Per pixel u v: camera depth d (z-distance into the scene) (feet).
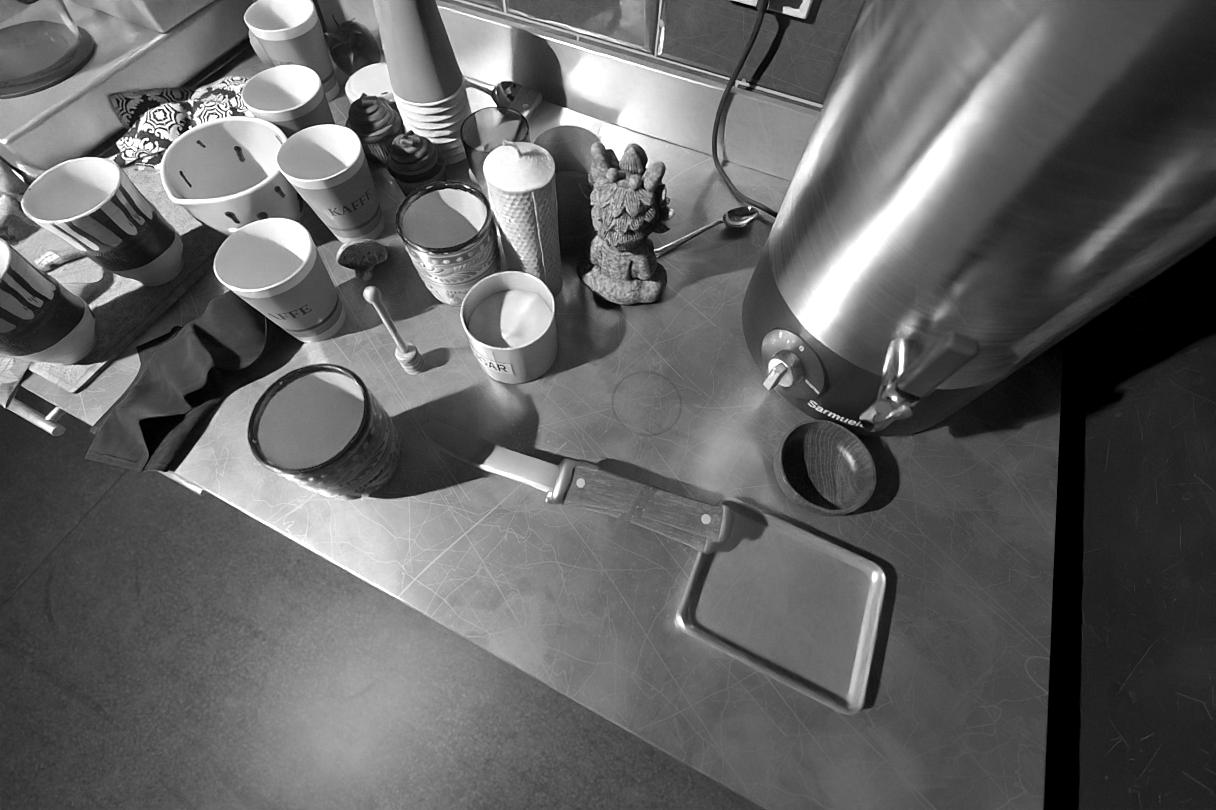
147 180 1.893
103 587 4.020
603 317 1.652
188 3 2.039
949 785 1.099
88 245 1.444
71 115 1.844
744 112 1.814
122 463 1.397
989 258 0.853
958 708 1.165
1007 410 1.515
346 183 1.548
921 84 0.774
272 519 1.342
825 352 1.252
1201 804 1.017
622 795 3.458
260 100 1.752
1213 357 1.368
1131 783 1.153
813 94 1.711
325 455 1.365
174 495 4.363
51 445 4.556
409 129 1.874
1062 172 0.708
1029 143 0.705
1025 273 0.850
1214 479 1.241
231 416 1.476
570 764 3.533
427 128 1.833
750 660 1.165
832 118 1.002
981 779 1.105
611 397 1.519
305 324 1.494
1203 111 0.598
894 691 1.179
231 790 3.445
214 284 1.695
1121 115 0.632
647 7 1.719
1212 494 1.231
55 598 3.979
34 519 4.256
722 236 1.820
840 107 0.969
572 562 1.301
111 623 3.903
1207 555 1.188
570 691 1.171
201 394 1.497
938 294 0.954
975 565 1.310
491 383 1.536
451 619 1.237
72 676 3.739
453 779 3.487
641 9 1.733
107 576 4.058
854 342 1.164
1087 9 0.587
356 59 2.084
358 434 1.099
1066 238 0.778
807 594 1.264
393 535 1.327
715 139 1.902
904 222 0.903
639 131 2.066
